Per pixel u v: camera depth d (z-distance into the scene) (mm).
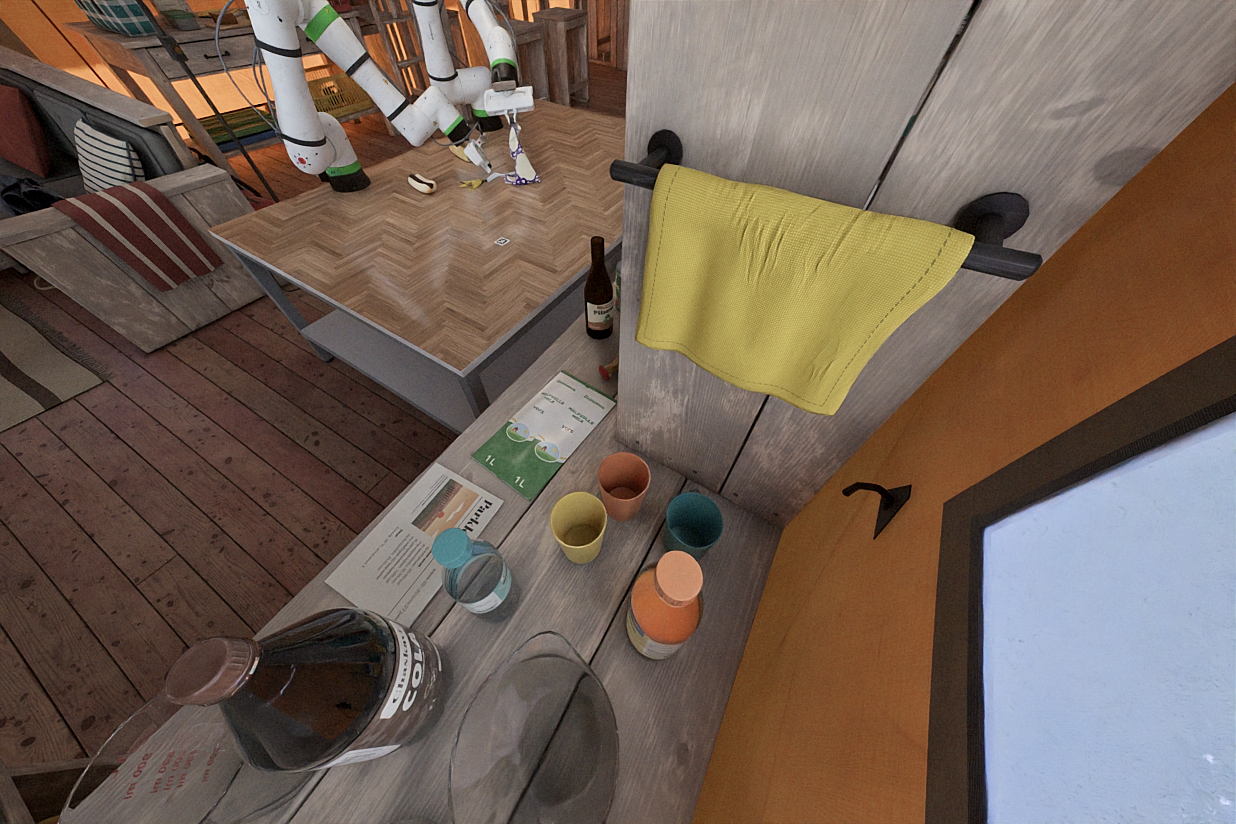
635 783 441
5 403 1910
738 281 296
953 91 226
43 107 2340
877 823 259
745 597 552
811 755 369
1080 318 291
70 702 1232
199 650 246
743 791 483
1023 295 378
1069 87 208
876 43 229
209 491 1630
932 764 233
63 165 2526
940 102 231
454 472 675
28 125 2331
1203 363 196
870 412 388
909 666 289
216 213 2094
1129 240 287
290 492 1621
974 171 242
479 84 2036
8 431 1824
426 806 434
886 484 468
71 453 1750
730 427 515
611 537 604
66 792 980
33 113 2336
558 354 851
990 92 220
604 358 843
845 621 415
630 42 291
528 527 615
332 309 2342
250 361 2081
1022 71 211
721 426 523
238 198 2140
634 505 564
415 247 1465
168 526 1545
